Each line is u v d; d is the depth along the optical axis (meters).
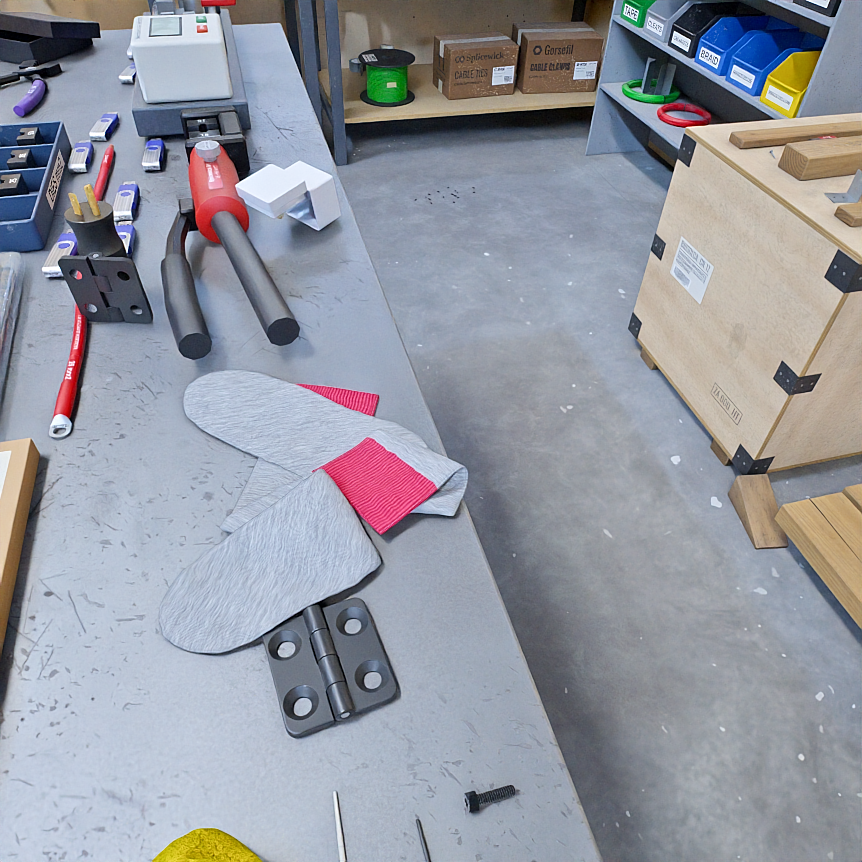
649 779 1.156
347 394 0.488
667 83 2.658
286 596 0.366
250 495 0.420
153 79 0.760
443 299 2.169
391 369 0.514
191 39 0.746
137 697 0.331
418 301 2.157
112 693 0.332
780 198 1.345
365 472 0.428
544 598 1.401
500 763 0.314
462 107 2.889
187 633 0.352
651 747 1.193
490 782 0.308
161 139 0.788
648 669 1.297
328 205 0.652
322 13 3.104
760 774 1.166
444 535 0.405
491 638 0.358
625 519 1.554
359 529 0.389
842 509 1.429
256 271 0.542
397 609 0.369
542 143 3.084
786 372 1.405
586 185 2.787
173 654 0.347
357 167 2.850
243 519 0.397
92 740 0.316
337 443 0.450
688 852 1.079
